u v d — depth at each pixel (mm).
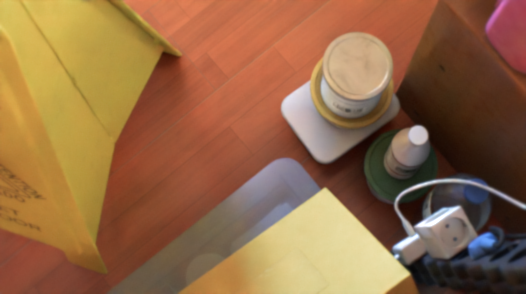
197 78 1698
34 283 1622
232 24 1719
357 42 1416
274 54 1708
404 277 1189
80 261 1594
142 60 1510
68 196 1279
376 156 1569
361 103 1433
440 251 1237
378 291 1189
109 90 1409
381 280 1199
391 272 1202
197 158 1669
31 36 1011
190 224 1645
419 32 1718
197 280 1318
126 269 1628
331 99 1466
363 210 1651
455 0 1053
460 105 1411
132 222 1645
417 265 1375
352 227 1277
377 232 1643
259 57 1707
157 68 1702
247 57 1707
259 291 1262
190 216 1648
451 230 1238
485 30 1046
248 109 1687
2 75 963
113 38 1313
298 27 1719
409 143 1410
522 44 979
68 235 1434
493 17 998
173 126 1680
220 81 1697
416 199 1563
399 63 1706
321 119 1588
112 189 1657
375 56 1412
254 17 1722
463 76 1323
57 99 1165
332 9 1726
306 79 1699
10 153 1166
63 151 1238
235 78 1699
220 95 1692
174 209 1650
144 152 1670
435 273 1307
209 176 1662
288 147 1673
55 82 1142
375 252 1234
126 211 1649
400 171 1501
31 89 988
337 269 1238
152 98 1691
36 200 1318
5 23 917
